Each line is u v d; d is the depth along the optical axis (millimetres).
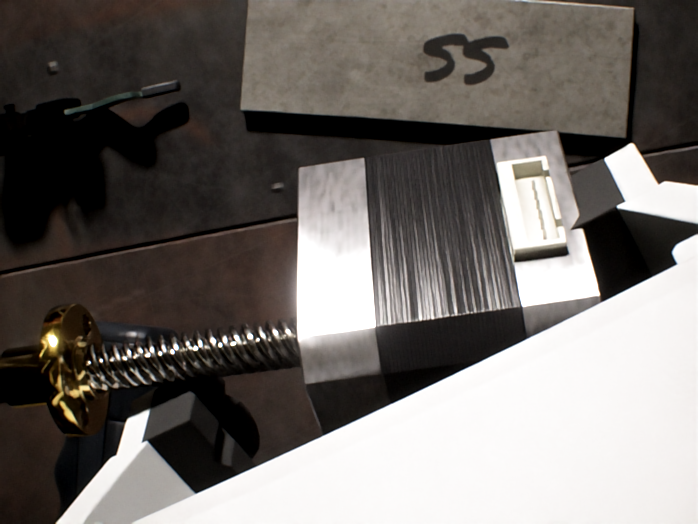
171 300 339
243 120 328
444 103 311
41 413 353
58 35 338
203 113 331
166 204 336
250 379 336
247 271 333
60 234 344
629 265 142
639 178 139
